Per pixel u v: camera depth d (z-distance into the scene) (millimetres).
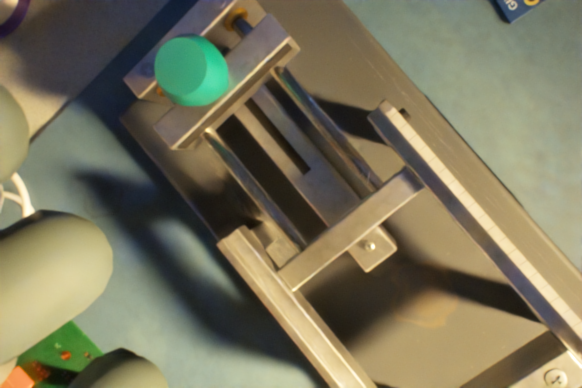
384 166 185
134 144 220
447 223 182
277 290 164
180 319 223
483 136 189
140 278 226
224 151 167
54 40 225
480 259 181
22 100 232
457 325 185
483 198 179
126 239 225
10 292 85
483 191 179
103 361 99
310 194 178
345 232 160
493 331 183
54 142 228
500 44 185
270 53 150
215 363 222
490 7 185
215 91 130
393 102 182
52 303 89
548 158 185
